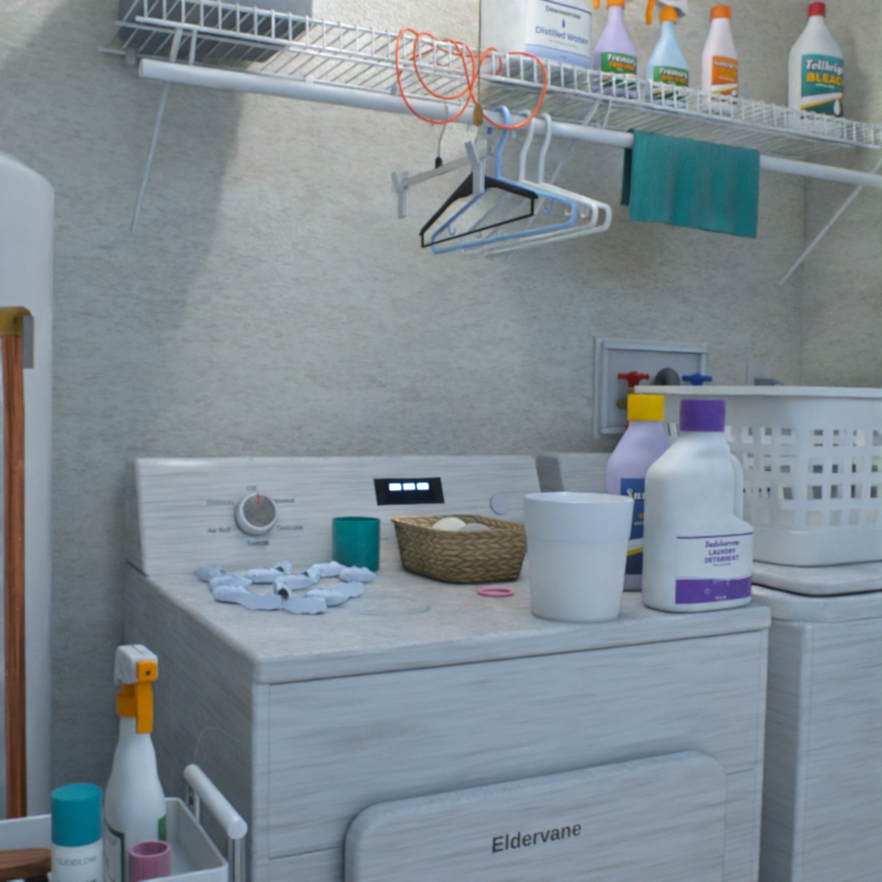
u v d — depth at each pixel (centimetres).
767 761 147.7
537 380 210.4
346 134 190.2
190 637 129.6
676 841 128.3
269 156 184.0
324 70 187.8
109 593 175.1
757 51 232.3
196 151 178.3
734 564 136.2
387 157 194.0
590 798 122.2
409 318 197.4
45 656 131.8
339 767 112.3
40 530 129.4
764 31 233.0
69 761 173.2
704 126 226.5
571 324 213.4
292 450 188.3
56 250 169.0
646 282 221.3
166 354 177.6
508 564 154.3
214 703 120.3
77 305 170.8
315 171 187.9
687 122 224.4
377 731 114.1
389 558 170.4
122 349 174.3
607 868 123.8
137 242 174.6
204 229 179.5
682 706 132.9
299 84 155.7
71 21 168.3
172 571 154.8
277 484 166.3
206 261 179.9
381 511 172.5
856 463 207.2
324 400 190.6
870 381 224.7
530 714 122.8
